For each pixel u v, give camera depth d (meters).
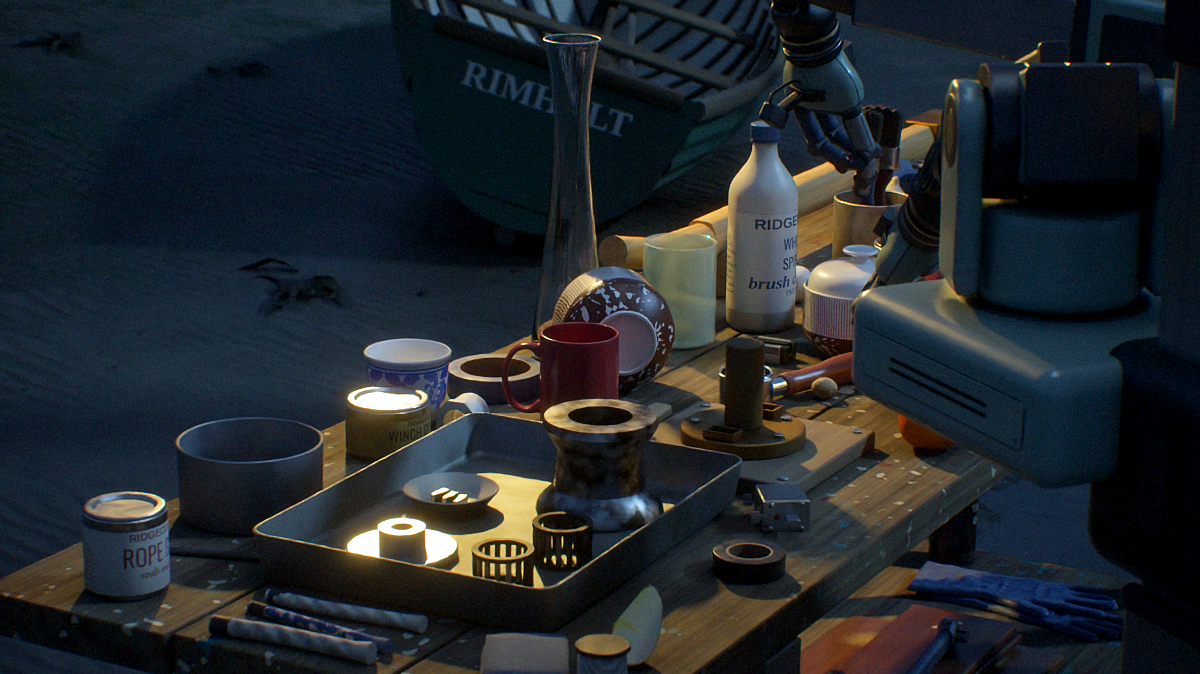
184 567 2.411
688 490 2.607
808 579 2.399
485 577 2.332
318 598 2.343
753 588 2.376
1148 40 2.357
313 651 2.230
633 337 2.886
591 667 2.105
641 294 2.889
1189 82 1.904
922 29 2.532
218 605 2.325
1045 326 2.059
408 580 2.303
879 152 2.759
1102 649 3.660
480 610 2.278
